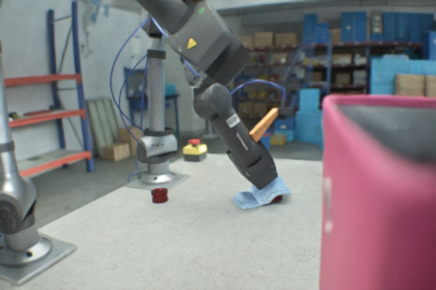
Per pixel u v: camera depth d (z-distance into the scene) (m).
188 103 5.510
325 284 0.207
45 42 3.441
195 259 0.513
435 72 4.463
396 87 4.696
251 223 0.635
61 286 0.438
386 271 0.060
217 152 4.418
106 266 0.497
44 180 3.321
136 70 4.765
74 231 0.619
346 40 6.726
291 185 0.856
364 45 7.038
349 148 0.091
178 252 0.535
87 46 4.094
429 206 0.051
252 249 0.538
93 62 4.228
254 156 0.701
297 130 5.086
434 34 4.732
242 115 8.054
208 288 0.439
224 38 0.393
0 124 0.439
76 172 3.607
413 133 0.286
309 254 0.517
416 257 0.054
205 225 0.632
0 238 0.501
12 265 0.458
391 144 0.293
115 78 4.666
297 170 0.996
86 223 0.656
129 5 7.478
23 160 3.185
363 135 0.298
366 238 0.072
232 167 1.051
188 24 0.422
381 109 0.290
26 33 3.160
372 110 0.292
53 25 3.407
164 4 0.440
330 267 0.160
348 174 0.098
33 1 3.171
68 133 3.925
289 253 0.522
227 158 1.177
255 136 0.688
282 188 0.745
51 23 3.354
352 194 0.090
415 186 0.052
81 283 0.450
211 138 5.535
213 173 0.989
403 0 5.943
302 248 0.537
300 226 0.617
